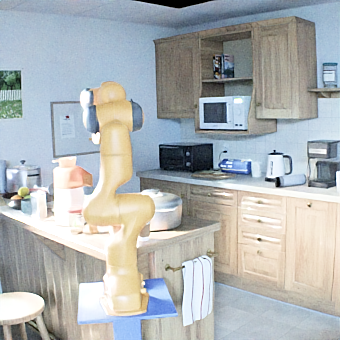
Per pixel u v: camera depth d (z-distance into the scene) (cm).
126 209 151.6
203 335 218.7
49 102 353.7
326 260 295.1
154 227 202.5
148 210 153.5
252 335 285.3
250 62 389.5
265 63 341.8
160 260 193.1
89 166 386.8
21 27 328.9
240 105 354.4
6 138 329.5
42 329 190.3
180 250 201.5
